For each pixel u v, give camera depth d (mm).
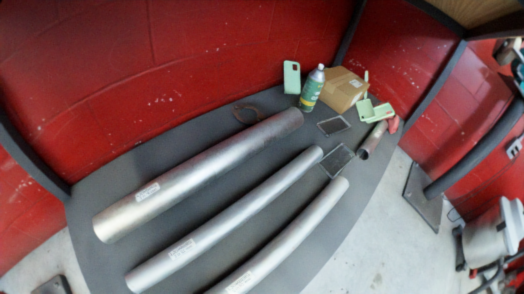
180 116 557
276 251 326
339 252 547
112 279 238
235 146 446
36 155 196
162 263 267
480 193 548
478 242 378
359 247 564
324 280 479
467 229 507
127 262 277
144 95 408
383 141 689
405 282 461
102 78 286
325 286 465
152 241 326
